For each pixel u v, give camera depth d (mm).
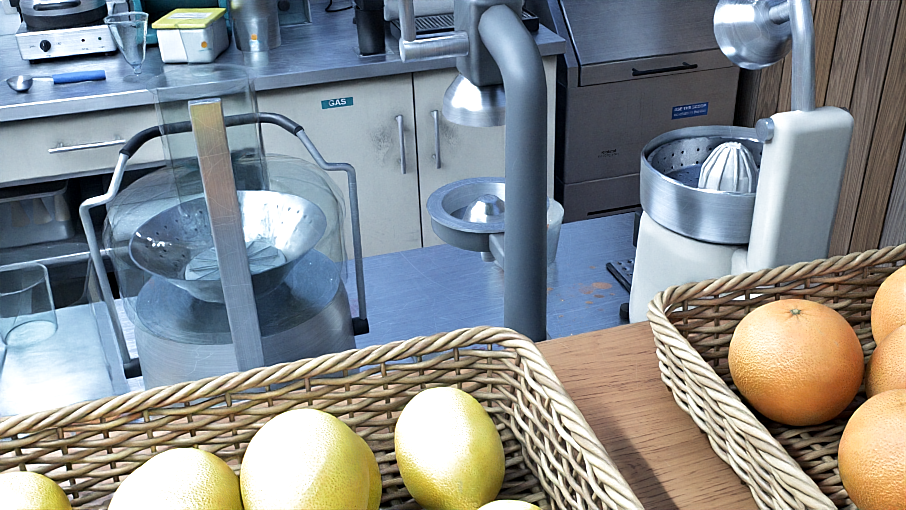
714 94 2634
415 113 2275
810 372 496
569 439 467
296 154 2234
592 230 1347
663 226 983
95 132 2068
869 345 605
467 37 821
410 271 1256
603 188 2677
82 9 2222
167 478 369
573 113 2528
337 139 2247
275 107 2163
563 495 468
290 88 2151
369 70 2154
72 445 490
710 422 508
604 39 2500
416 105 2265
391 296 1199
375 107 2236
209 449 509
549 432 489
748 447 463
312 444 379
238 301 731
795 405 505
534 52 758
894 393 455
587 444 443
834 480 494
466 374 541
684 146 1060
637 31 2528
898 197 2193
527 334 867
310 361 513
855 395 559
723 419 490
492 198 940
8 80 2032
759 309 531
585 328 1116
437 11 2390
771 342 507
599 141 2596
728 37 877
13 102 1977
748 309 589
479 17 804
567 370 603
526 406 522
